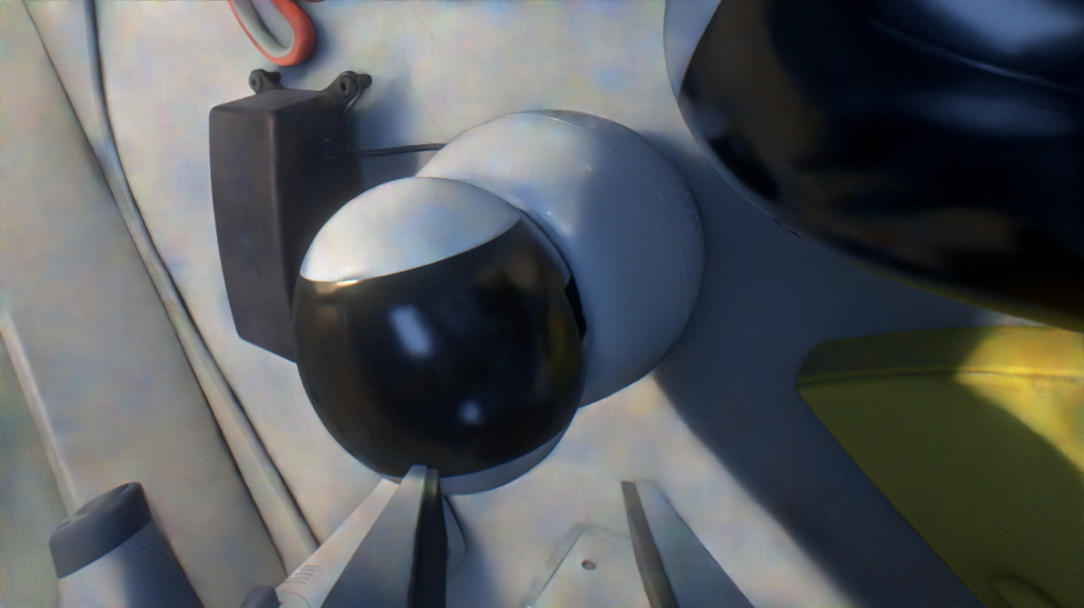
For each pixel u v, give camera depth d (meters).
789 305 0.216
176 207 0.444
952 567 0.184
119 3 0.463
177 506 0.400
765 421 0.225
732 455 0.233
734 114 0.103
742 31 0.100
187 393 0.440
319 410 0.170
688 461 0.242
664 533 0.106
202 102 0.412
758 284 0.220
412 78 0.303
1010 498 0.176
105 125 0.486
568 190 0.188
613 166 0.197
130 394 0.424
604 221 0.184
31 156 0.485
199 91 0.413
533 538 0.289
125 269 0.468
